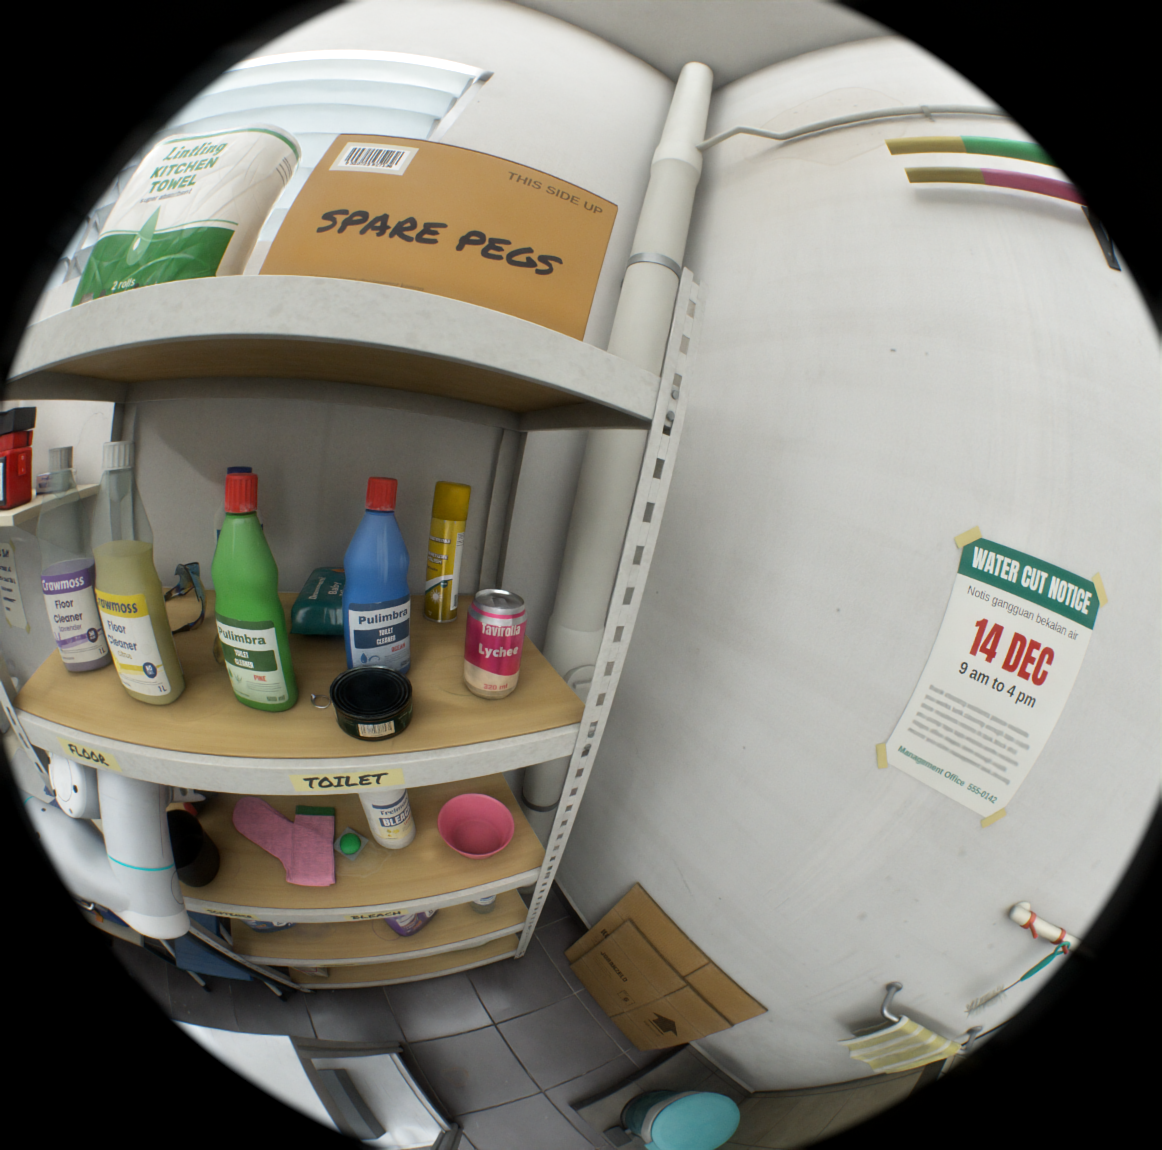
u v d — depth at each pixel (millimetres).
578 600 652
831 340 357
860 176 202
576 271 240
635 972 505
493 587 678
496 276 214
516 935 696
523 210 195
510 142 334
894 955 146
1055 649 126
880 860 250
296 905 216
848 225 269
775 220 375
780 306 416
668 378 266
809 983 227
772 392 454
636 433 582
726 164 417
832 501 388
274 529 422
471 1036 321
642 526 304
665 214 448
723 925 423
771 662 458
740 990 317
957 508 245
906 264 221
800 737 403
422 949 398
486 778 631
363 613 297
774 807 414
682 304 247
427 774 265
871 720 321
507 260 211
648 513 326
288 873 255
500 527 645
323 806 415
